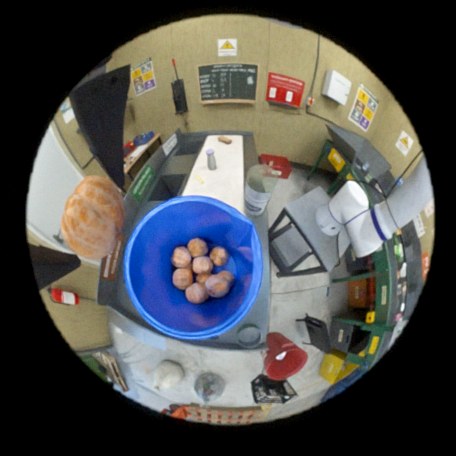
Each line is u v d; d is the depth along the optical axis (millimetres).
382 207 195
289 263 937
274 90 884
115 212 59
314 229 551
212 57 506
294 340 770
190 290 277
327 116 982
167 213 246
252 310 343
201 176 647
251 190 305
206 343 265
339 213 418
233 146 813
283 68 559
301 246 1005
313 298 1003
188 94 997
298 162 1936
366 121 622
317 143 1475
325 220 512
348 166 852
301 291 1064
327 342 435
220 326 131
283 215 669
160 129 1451
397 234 374
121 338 617
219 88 945
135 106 934
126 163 1079
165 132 1521
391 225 151
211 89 954
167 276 298
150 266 237
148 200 576
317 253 501
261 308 345
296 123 1279
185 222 302
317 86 625
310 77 543
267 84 834
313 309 935
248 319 327
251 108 1207
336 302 916
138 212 540
